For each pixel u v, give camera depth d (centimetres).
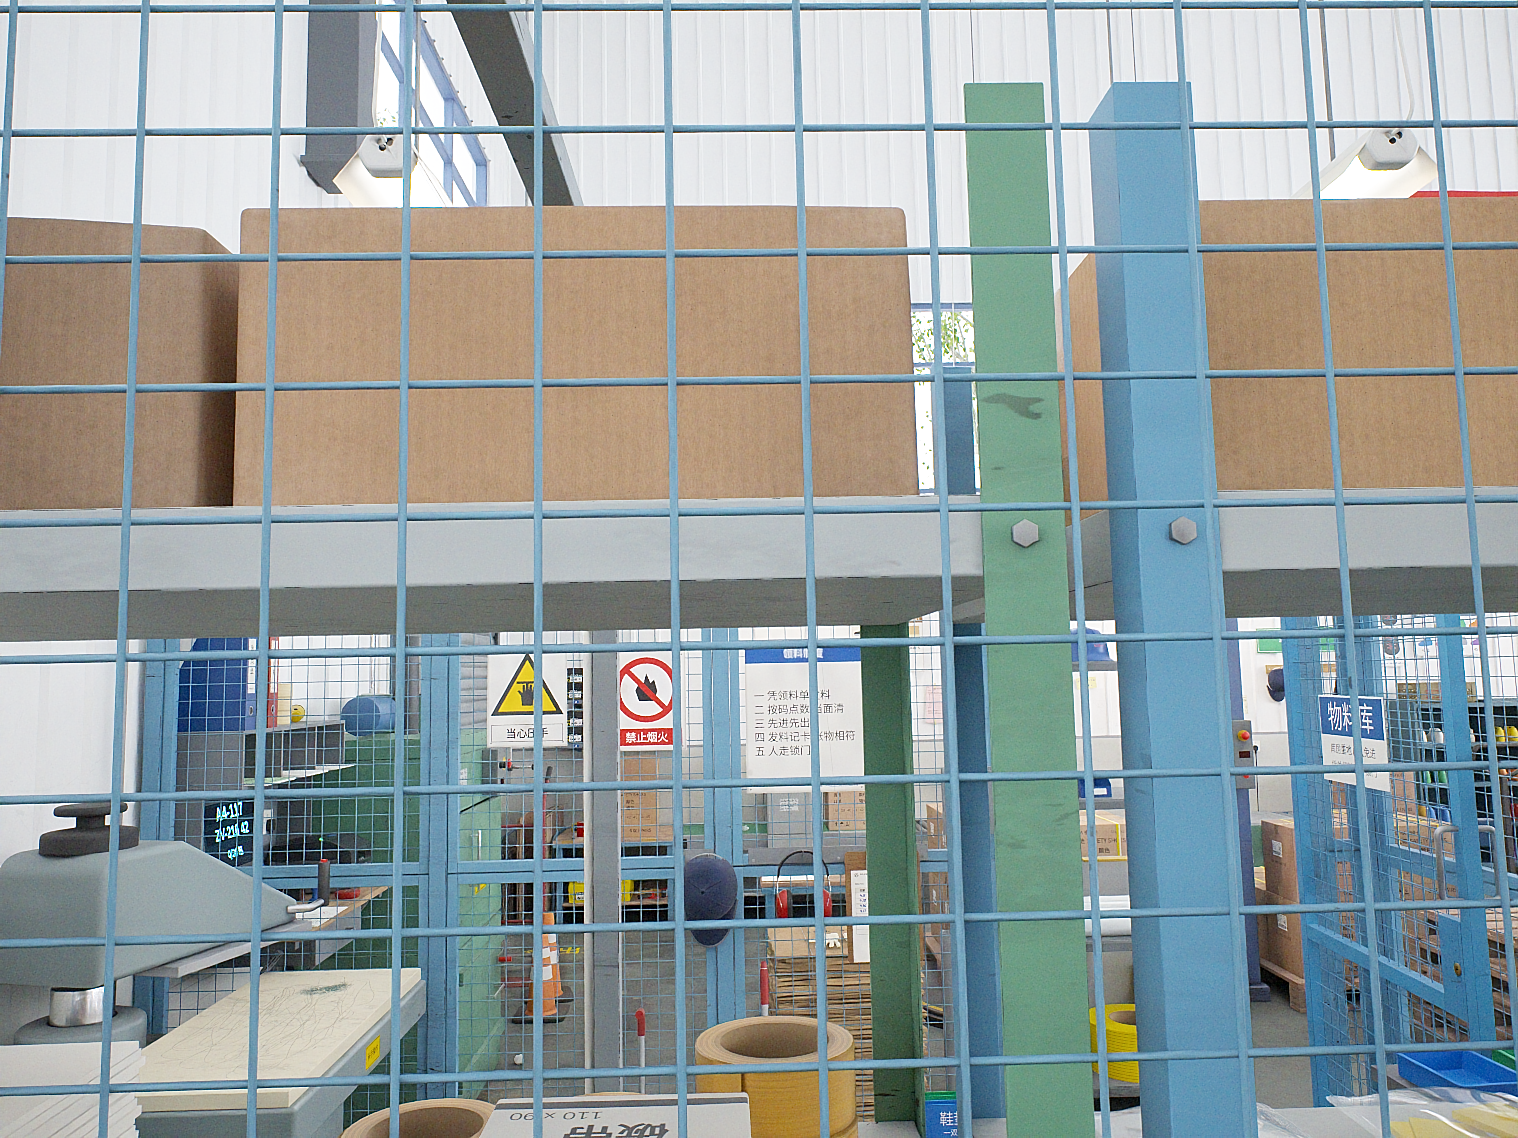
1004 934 44.3
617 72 932.4
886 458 56.1
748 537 46.1
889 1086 86.6
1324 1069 325.1
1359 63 951.2
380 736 462.0
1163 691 45.5
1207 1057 39.8
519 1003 604.3
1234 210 57.8
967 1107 39.0
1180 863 44.8
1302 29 43.6
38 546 45.3
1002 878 44.6
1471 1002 247.2
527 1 264.4
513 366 56.1
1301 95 946.7
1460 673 252.5
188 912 266.8
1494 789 40.7
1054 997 44.1
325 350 55.9
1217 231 57.7
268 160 434.3
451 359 56.0
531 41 102.6
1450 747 252.8
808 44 939.6
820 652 339.5
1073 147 936.4
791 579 46.1
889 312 57.0
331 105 469.7
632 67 933.2
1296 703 336.1
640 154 925.5
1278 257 57.6
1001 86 48.0
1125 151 47.9
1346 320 57.3
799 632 885.5
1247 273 57.5
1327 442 56.6
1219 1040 44.1
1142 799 46.2
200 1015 260.7
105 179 319.4
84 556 45.3
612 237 56.9
